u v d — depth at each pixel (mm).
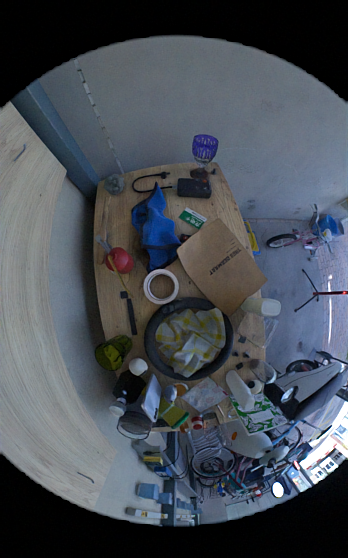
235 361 413
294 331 1246
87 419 222
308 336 1234
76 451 99
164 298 432
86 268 540
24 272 192
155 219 405
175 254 432
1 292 122
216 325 421
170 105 236
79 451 106
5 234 129
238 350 417
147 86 132
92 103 138
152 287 435
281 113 174
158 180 471
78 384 305
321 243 1131
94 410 307
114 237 450
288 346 1231
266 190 841
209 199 462
